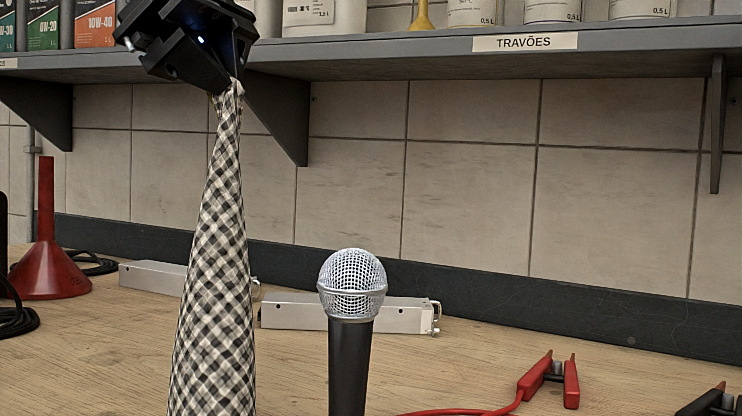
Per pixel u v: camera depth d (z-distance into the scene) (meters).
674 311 0.805
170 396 0.470
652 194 0.829
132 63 0.969
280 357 0.729
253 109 0.960
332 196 1.065
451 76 0.906
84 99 1.353
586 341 0.854
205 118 1.192
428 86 0.972
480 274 0.926
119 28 0.492
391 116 1.005
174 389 0.463
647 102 0.826
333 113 1.056
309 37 0.813
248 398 0.454
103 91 1.323
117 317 0.860
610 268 0.858
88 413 0.555
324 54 0.803
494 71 0.831
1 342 0.733
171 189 1.243
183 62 0.502
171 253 1.224
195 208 1.215
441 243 0.975
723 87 0.679
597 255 0.865
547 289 0.881
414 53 0.744
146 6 0.481
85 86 1.349
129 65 0.973
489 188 0.934
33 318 0.818
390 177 1.011
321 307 0.838
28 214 1.424
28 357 0.688
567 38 0.660
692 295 0.812
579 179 0.872
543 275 0.902
